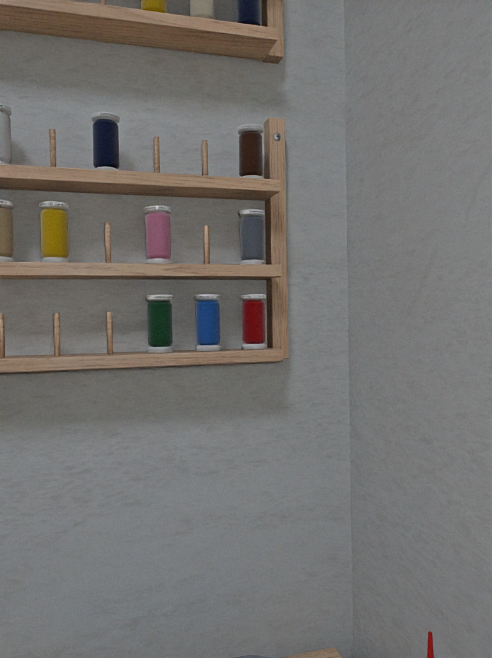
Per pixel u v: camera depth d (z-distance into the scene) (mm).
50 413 543
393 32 529
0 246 491
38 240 538
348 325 631
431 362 482
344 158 627
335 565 629
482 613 427
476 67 420
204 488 586
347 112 622
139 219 565
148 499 570
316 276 619
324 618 626
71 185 514
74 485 550
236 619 597
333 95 623
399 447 534
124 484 563
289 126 608
